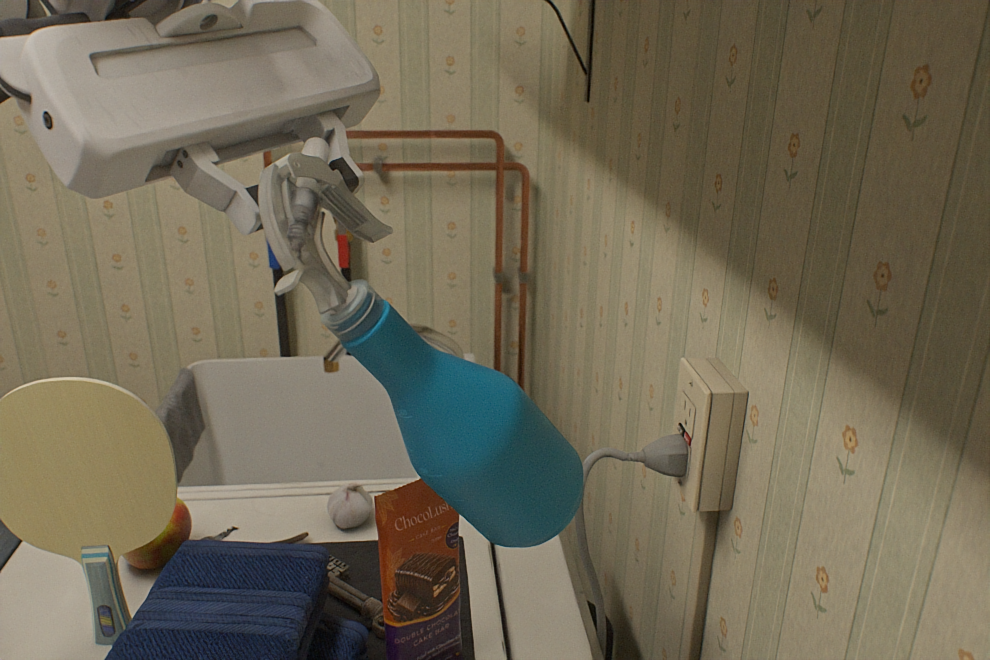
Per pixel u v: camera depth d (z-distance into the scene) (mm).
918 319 418
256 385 1575
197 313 1615
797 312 551
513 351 1709
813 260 527
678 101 789
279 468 1634
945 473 399
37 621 746
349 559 833
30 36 360
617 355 1059
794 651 568
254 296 1612
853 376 482
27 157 1476
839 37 488
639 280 945
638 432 965
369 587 793
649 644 940
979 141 369
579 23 1249
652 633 926
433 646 659
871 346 462
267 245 1502
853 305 480
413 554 615
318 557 665
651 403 907
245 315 1625
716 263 699
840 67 488
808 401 539
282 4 460
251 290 1607
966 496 384
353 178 449
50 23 384
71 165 357
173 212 1537
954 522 393
